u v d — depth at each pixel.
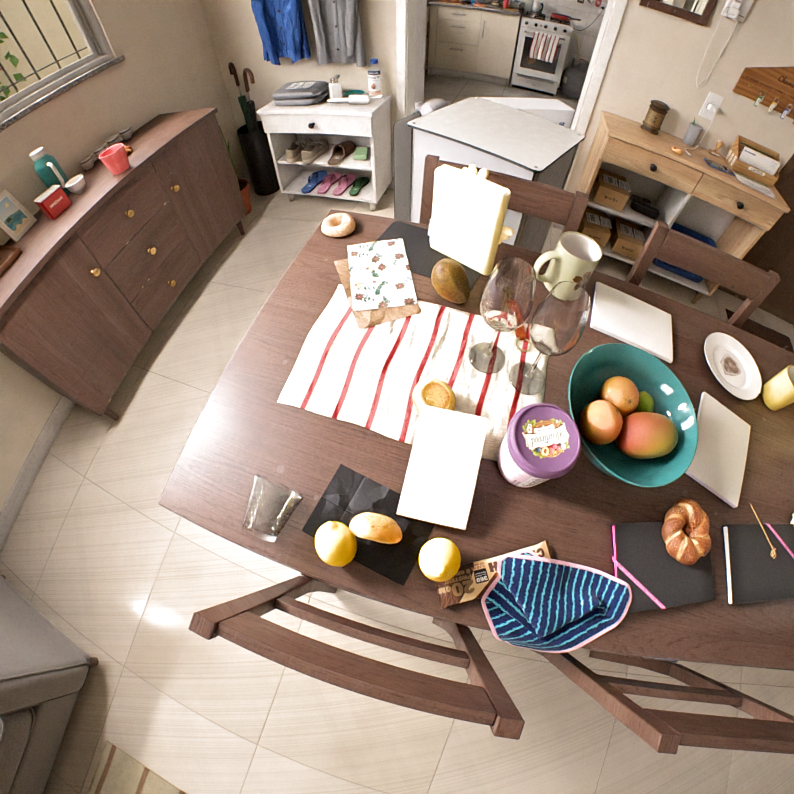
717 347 0.700
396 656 1.067
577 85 3.177
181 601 1.128
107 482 1.327
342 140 1.926
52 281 0.932
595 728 0.903
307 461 0.602
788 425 0.612
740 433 0.596
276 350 0.702
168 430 1.444
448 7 2.752
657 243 0.743
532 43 2.807
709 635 0.437
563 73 3.195
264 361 0.691
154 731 0.887
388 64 1.457
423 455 0.568
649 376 0.613
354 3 1.120
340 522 0.512
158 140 1.191
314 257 0.822
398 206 1.352
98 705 0.904
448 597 0.491
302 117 1.566
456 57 3.252
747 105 0.990
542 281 0.745
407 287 0.768
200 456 0.604
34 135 0.886
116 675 0.968
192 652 1.043
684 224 1.620
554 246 1.952
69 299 1.024
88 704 0.899
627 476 0.548
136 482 1.333
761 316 1.773
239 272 1.865
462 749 0.905
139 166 1.095
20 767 0.595
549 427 0.504
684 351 0.704
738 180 1.105
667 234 0.715
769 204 1.086
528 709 0.960
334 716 0.965
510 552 0.522
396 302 0.747
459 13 2.783
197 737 0.895
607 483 0.575
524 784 0.829
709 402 0.631
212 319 1.717
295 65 1.544
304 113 1.534
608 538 0.532
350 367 0.682
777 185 1.179
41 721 0.685
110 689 0.940
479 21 2.806
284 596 0.597
